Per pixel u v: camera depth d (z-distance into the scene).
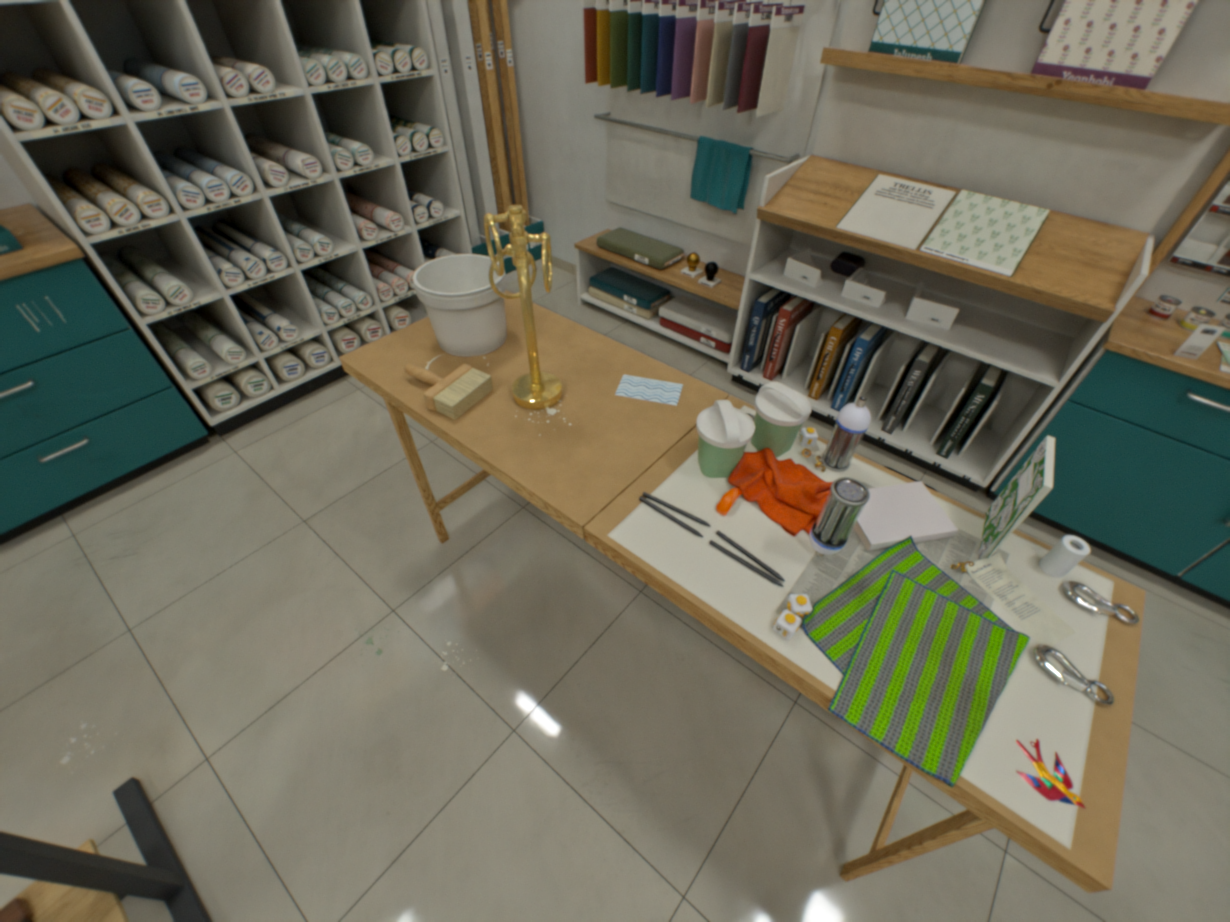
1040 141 1.725
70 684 1.554
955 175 1.922
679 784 1.415
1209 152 1.515
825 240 2.351
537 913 1.217
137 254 2.087
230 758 1.428
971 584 0.949
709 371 2.777
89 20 1.791
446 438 1.226
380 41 2.291
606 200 3.023
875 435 2.306
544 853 1.299
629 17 2.108
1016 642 0.855
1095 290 1.593
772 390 1.157
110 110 1.589
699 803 1.384
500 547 1.949
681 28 2.032
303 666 1.615
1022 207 1.785
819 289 2.180
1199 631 1.769
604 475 1.121
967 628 0.882
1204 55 1.415
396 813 1.350
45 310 1.658
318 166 2.104
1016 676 0.830
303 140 2.149
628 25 2.233
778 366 2.538
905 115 1.918
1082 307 1.559
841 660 0.840
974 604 0.917
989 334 1.961
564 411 1.268
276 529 1.981
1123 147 1.611
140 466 2.135
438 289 1.437
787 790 1.410
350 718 1.511
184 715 1.503
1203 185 1.516
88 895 1.050
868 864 1.137
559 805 1.373
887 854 1.066
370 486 2.146
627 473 1.127
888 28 1.741
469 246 2.829
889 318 2.025
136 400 1.978
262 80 1.842
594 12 2.253
